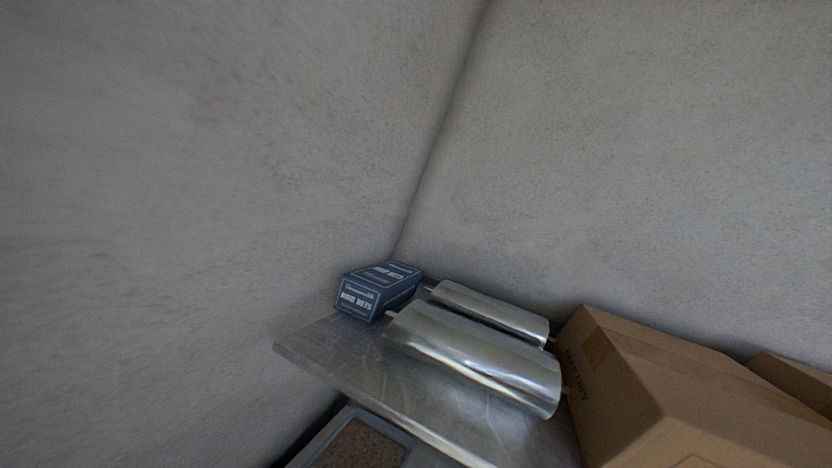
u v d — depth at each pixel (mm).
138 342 165
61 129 101
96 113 106
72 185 110
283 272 245
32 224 106
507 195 362
